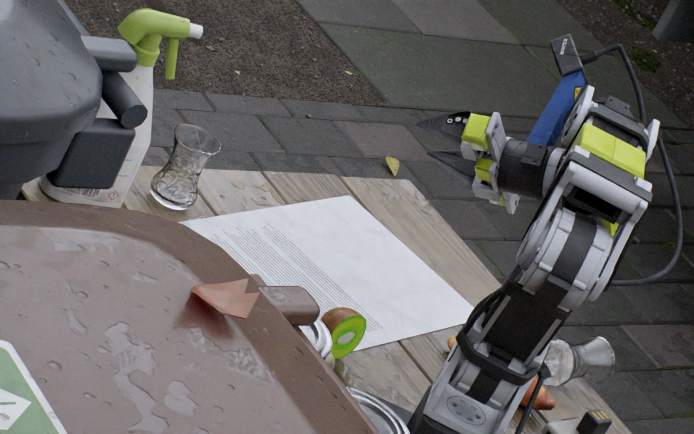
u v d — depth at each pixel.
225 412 1.437
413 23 5.106
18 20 1.788
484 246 4.238
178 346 1.480
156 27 2.084
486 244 4.250
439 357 2.233
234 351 1.510
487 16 5.359
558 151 2.052
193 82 4.307
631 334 4.192
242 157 4.107
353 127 4.445
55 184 1.876
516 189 2.064
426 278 2.369
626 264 4.460
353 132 4.424
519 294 1.863
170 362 1.458
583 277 1.801
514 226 4.377
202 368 1.471
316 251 2.310
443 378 1.976
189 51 4.424
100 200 2.170
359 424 1.549
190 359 1.473
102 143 1.872
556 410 2.246
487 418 2.018
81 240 1.547
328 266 2.293
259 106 4.332
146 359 1.447
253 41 4.609
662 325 4.287
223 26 4.607
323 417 1.506
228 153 4.095
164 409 1.405
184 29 2.099
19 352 1.384
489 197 2.122
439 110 4.729
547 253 1.801
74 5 4.365
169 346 1.475
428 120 2.089
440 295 2.349
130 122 1.877
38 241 1.519
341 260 2.318
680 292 4.460
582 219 1.833
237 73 4.435
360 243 2.371
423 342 2.245
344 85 4.618
